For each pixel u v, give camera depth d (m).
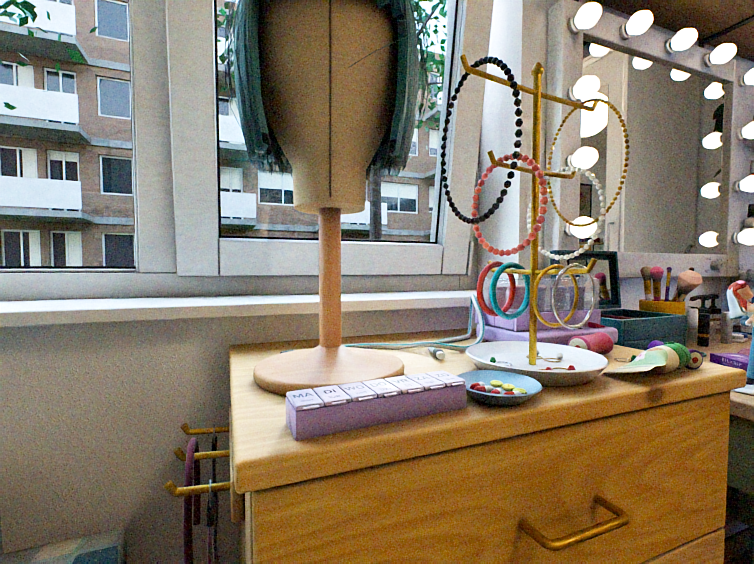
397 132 0.364
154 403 0.578
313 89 0.346
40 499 0.530
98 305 0.537
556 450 0.353
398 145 0.368
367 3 0.340
